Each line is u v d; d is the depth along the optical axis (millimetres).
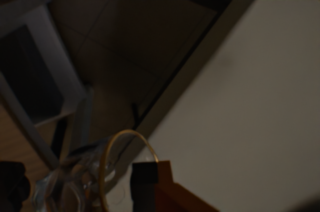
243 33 138
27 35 617
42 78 648
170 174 80
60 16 772
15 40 556
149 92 998
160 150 174
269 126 183
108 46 866
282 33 142
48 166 392
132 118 1049
